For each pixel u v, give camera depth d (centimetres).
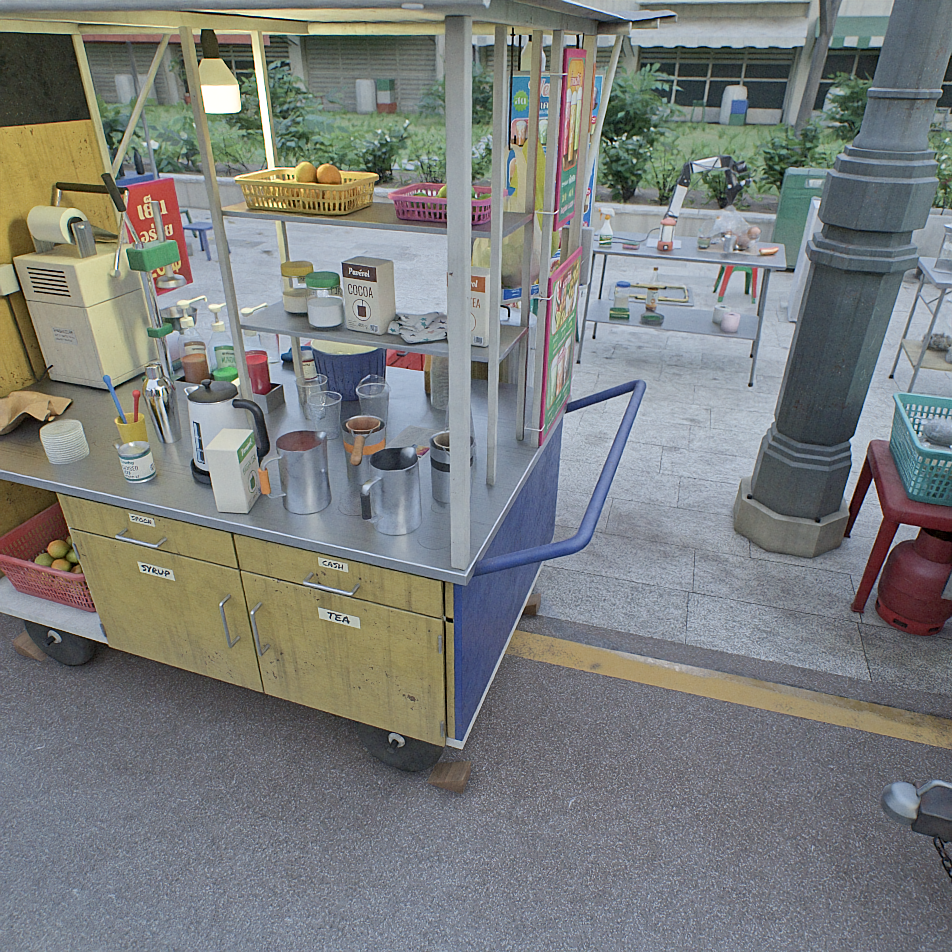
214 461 161.1
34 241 216.0
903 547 255.3
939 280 383.0
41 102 218.5
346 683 180.6
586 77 182.8
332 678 181.5
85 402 220.5
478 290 164.8
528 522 209.7
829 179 244.4
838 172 239.4
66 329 220.7
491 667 196.3
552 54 150.3
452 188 112.4
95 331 218.5
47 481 180.0
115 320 225.0
